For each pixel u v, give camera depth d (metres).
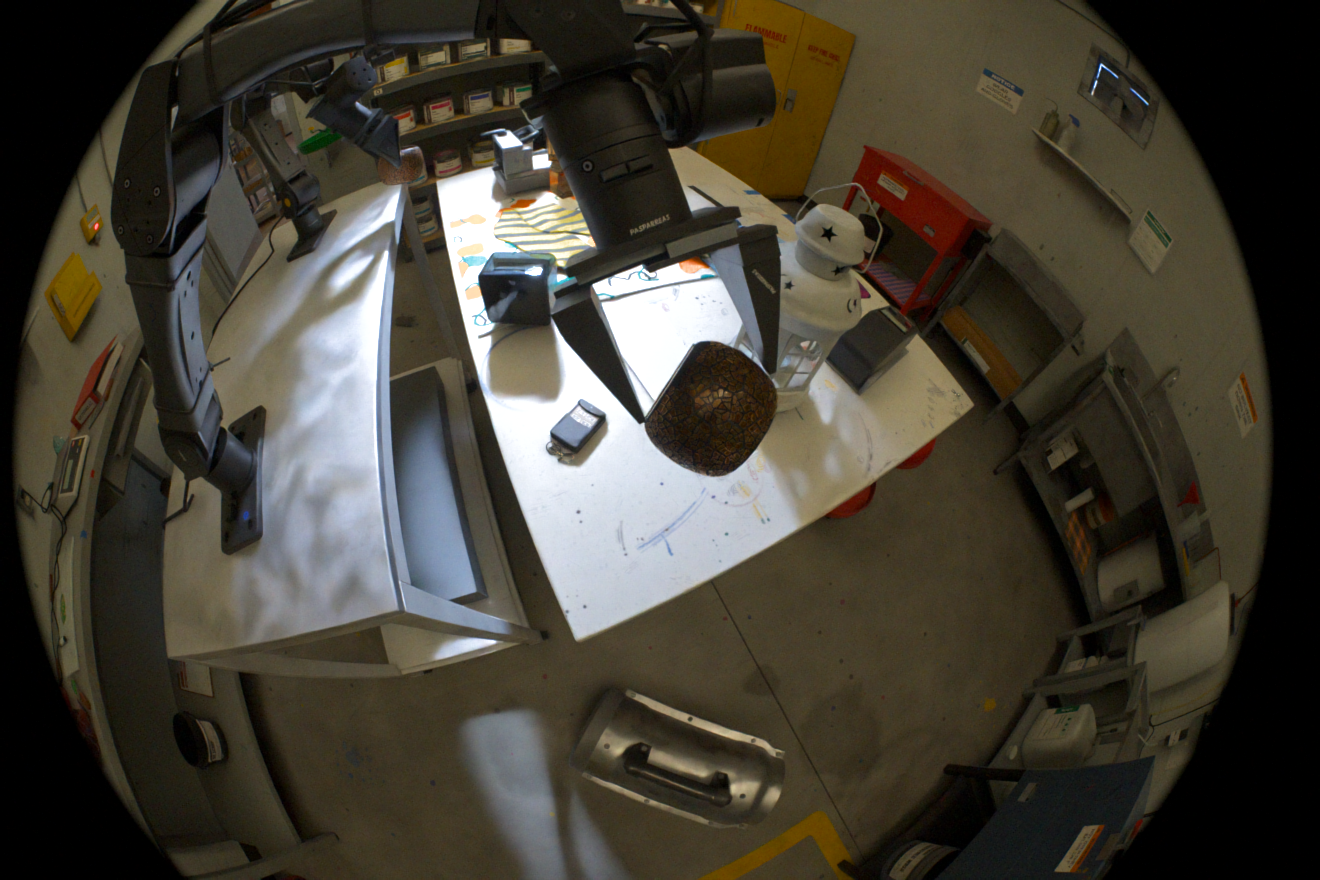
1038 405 1.556
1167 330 0.514
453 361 1.277
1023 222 1.208
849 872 0.600
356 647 0.951
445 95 1.273
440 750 0.841
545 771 0.861
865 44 1.339
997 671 1.037
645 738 0.700
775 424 0.447
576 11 0.092
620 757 0.666
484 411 1.442
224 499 0.273
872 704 1.009
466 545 0.888
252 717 0.685
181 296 0.114
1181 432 0.522
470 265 0.545
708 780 0.629
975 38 0.662
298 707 0.781
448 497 0.932
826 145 2.211
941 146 1.428
